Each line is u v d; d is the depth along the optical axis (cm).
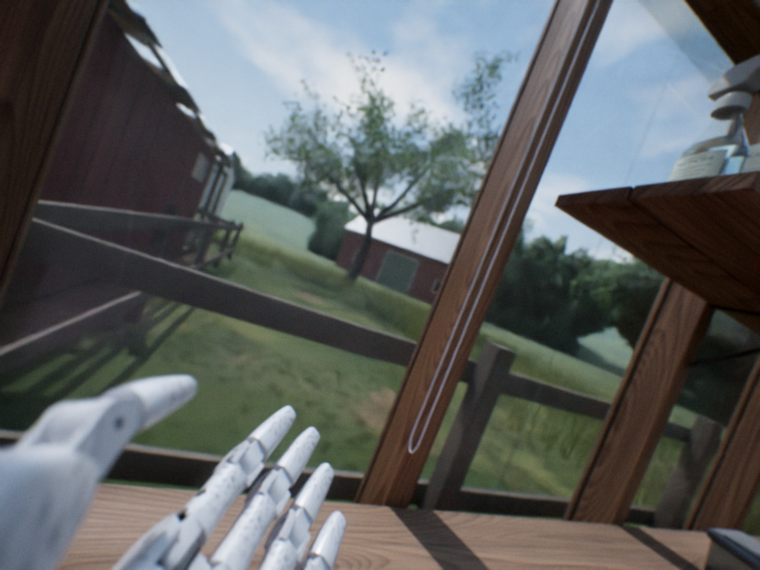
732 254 40.8
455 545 43.5
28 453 5.4
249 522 12.1
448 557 41.1
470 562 41.6
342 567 34.2
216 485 11.8
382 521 42.7
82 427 6.6
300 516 14.3
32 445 6.4
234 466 12.9
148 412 8.1
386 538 40.2
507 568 43.1
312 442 17.2
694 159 40.6
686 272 53.0
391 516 44.2
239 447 14.1
